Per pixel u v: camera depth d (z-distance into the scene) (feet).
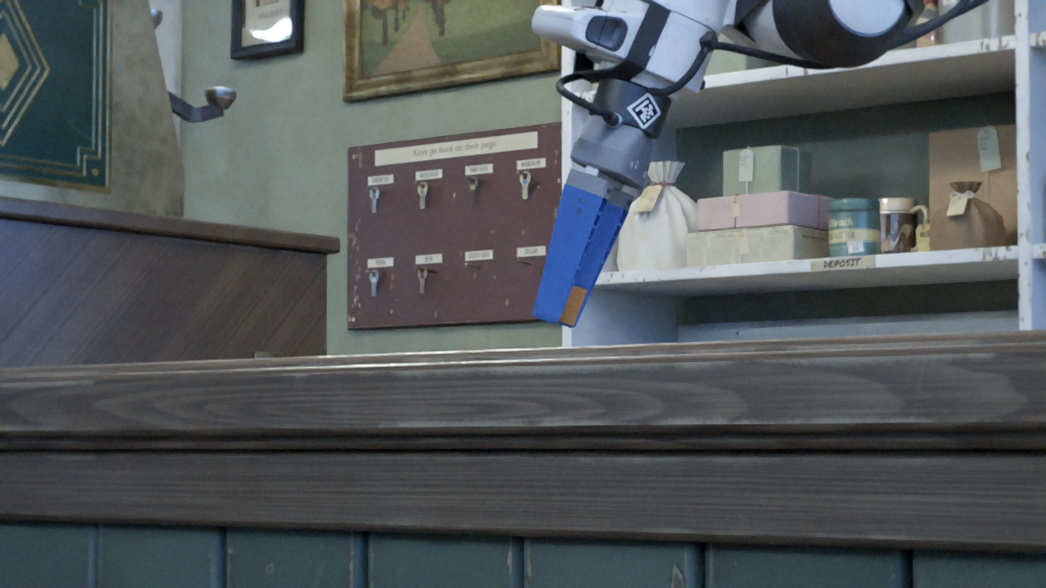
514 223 12.688
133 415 2.973
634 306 11.568
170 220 4.846
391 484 2.751
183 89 14.650
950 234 9.823
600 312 11.289
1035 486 2.193
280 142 14.036
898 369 2.225
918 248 10.563
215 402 2.870
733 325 11.695
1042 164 9.609
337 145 13.709
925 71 10.145
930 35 10.623
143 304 4.803
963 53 9.721
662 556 2.536
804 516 2.364
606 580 2.586
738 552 2.473
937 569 2.316
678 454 2.475
